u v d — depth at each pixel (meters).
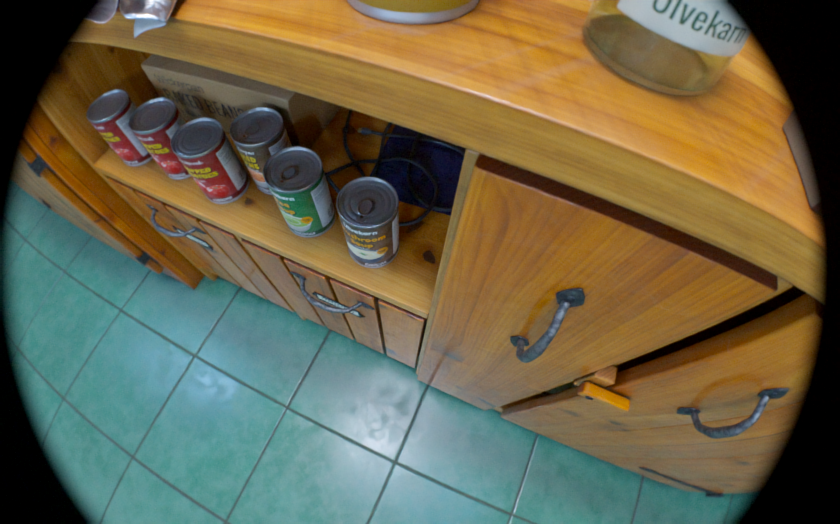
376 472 0.861
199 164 0.470
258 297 1.052
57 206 0.828
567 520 0.818
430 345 0.534
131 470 0.825
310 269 0.551
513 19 0.174
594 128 0.139
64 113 0.494
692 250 0.171
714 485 0.587
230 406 0.915
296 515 0.809
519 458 0.883
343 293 0.570
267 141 0.468
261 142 0.465
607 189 0.158
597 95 0.149
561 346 0.336
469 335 0.420
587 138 0.141
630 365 0.578
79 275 1.061
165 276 1.071
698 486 0.645
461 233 0.246
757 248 0.143
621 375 0.366
